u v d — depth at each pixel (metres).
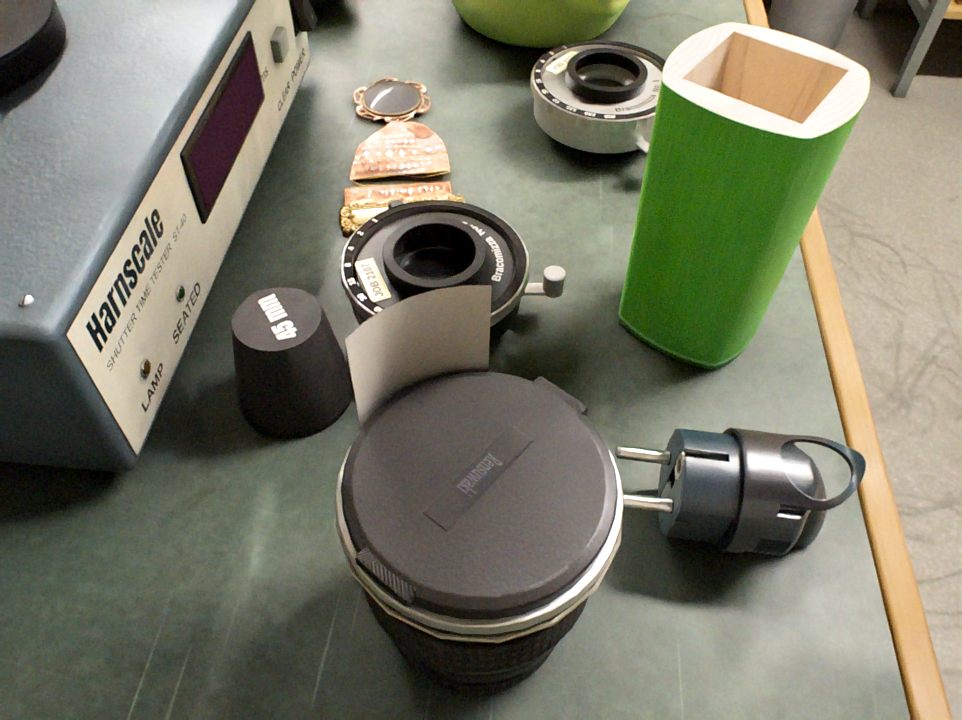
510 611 0.182
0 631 0.256
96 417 0.257
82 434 0.264
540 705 0.245
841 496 0.249
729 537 0.258
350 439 0.305
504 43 0.492
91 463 0.278
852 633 0.260
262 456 0.300
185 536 0.279
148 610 0.262
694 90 0.254
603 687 0.248
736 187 0.260
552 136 0.413
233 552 0.275
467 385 0.219
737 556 0.277
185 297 0.312
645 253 0.306
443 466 0.203
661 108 0.262
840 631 0.261
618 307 0.352
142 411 0.284
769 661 0.254
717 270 0.288
